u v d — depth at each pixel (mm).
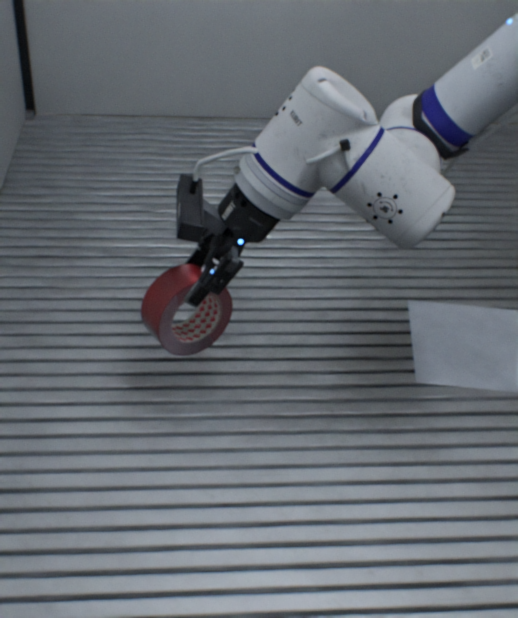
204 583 953
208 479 1076
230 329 1326
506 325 1376
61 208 1592
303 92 967
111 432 1133
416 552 1004
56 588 936
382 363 1281
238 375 1240
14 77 1769
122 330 1309
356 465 1119
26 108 1891
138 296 1383
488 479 1110
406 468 1111
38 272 1420
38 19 1793
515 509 1066
